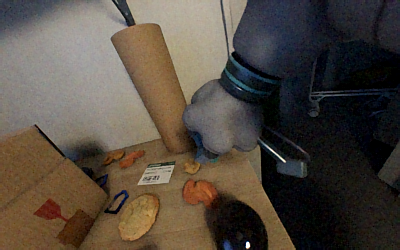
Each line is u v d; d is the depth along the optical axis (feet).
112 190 1.164
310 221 2.655
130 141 1.872
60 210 0.768
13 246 0.579
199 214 0.771
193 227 0.721
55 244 0.711
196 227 0.717
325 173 3.372
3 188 0.589
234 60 0.374
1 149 0.604
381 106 4.838
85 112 1.632
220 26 1.203
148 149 1.609
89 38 1.240
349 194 2.851
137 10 1.139
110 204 1.012
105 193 1.077
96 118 1.677
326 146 4.052
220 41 1.263
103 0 1.104
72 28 1.199
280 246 0.561
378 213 2.473
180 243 0.675
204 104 0.462
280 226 0.618
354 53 6.206
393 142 3.203
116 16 1.159
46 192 0.729
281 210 2.959
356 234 2.327
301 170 0.418
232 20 1.143
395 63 6.204
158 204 0.891
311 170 3.544
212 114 0.437
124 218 0.843
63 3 1.111
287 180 3.499
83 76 1.414
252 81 0.359
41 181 0.721
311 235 2.479
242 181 0.874
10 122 1.694
